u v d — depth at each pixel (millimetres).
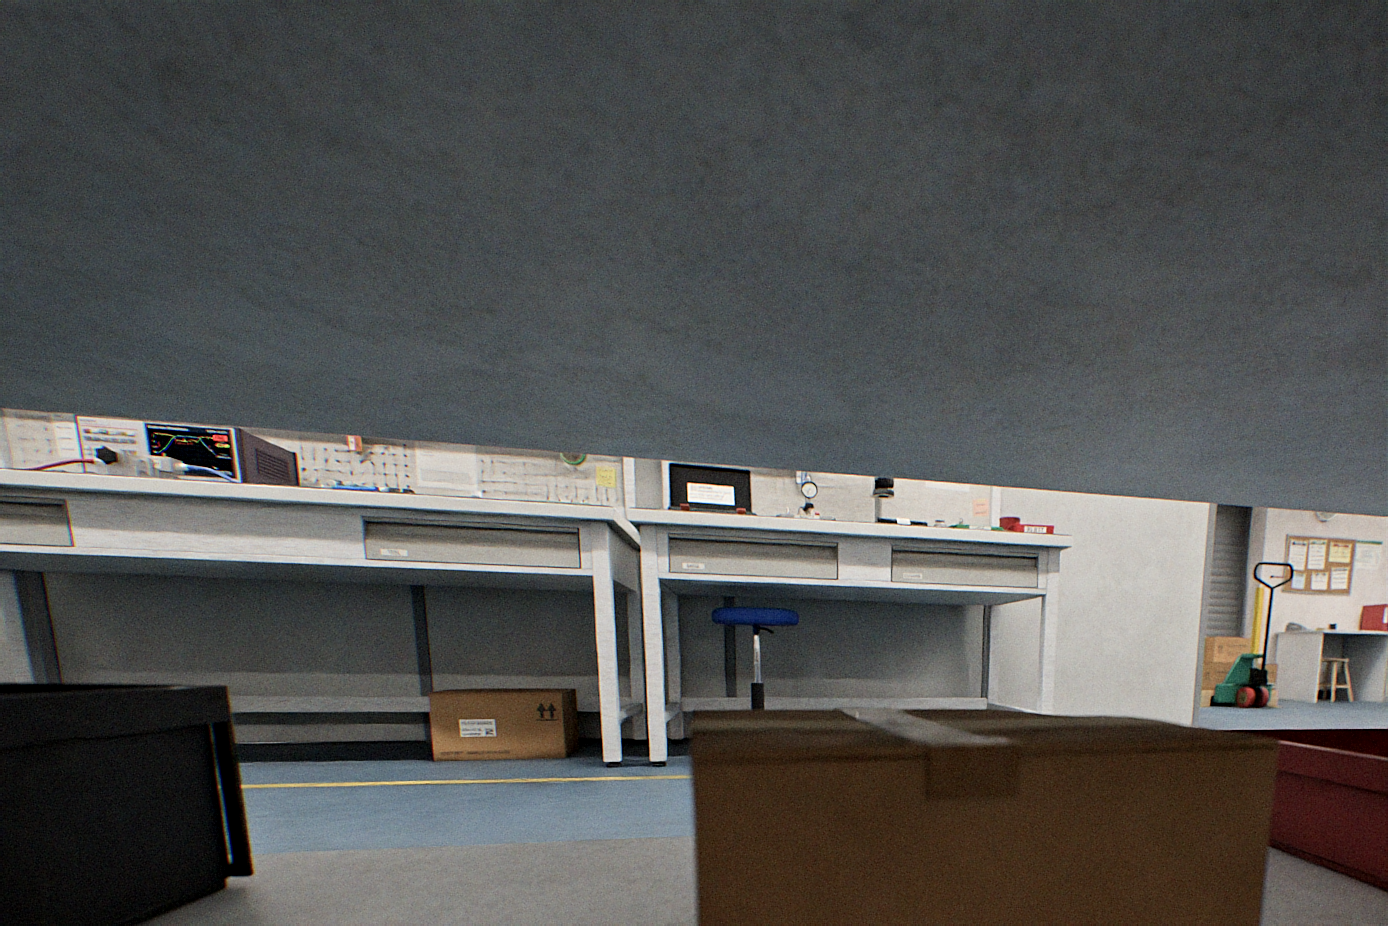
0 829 415
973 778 342
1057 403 710
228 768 580
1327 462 902
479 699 2474
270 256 467
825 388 681
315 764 2353
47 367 663
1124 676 3629
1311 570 7665
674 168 375
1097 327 547
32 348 621
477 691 2567
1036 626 3472
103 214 425
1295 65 304
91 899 469
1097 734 412
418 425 816
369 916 534
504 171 380
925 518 3214
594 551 2274
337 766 2322
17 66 316
